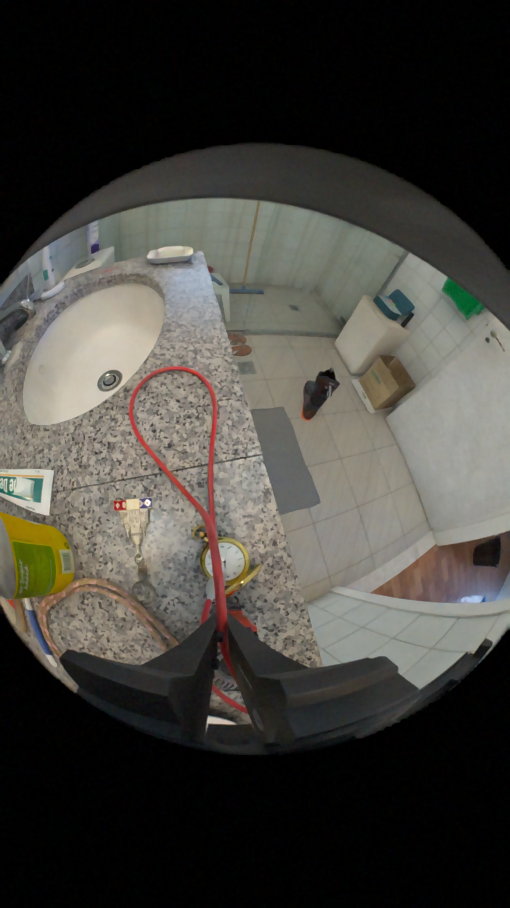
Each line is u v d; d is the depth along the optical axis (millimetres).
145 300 424
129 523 188
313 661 169
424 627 362
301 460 1227
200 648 56
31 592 81
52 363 340
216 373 282
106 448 213
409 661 261
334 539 1103
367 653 380
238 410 267
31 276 226
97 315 415
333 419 1405
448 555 1213
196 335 302
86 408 389
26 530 104
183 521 206
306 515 1123
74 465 196
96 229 385
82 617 135
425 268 884
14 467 167
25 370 238
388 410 1581
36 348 271
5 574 59
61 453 196
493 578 1226
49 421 315
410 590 1057
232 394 274
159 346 281
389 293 1281
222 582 95
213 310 334
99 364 436
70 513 177
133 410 237
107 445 215
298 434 1300
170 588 177
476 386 789
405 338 1303
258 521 222
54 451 194
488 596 1126
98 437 215
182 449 234
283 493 1137
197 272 385
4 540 71
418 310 1107
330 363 1621
